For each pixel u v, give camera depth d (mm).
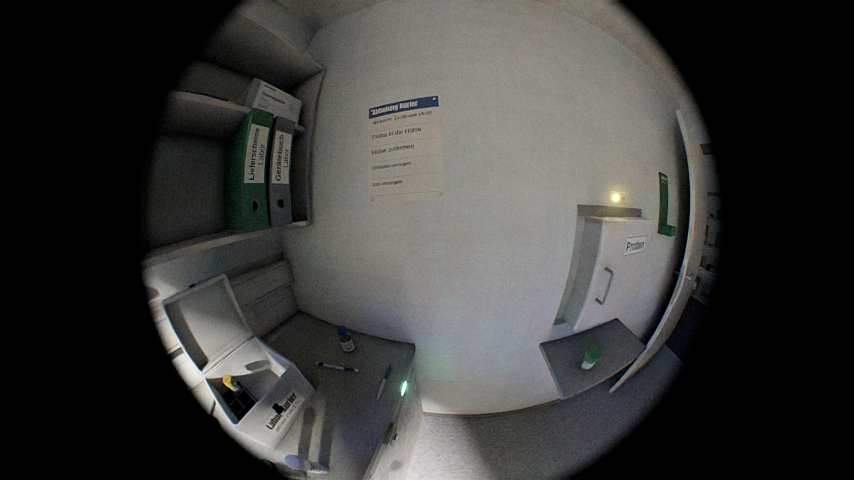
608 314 281
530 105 336
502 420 479
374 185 436
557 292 395
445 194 412
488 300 433
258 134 223
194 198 135
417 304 469
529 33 264
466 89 359
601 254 274
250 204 237
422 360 510
